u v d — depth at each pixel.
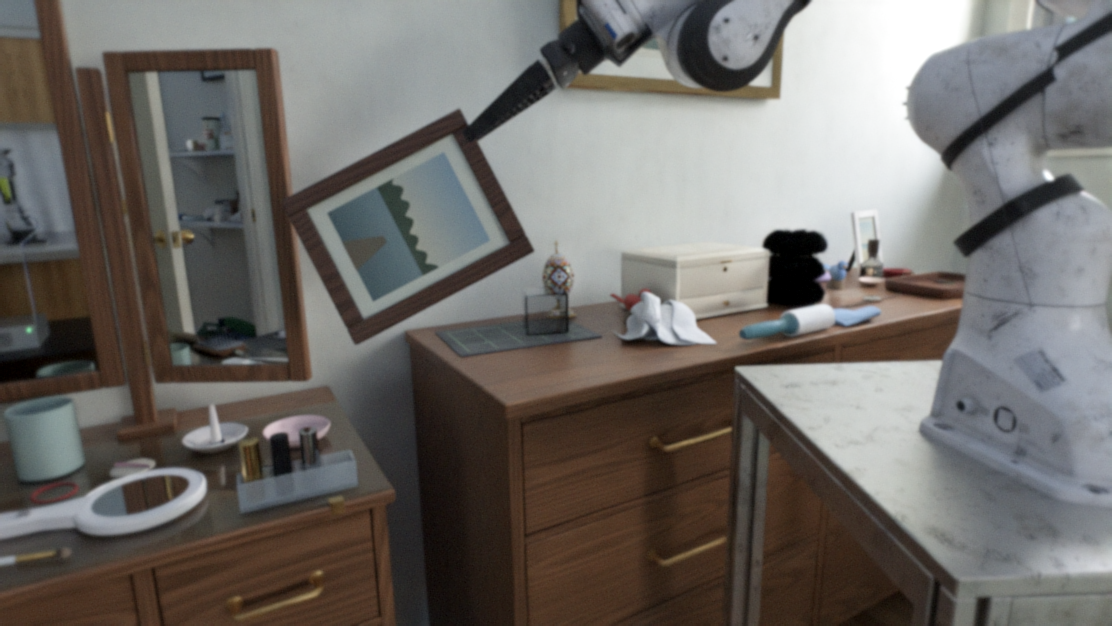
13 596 0.590
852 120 1.758
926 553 0.436
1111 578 0.408
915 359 1.303
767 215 1.656
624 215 1.425
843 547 1.294
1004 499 0.498
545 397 0.841
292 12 1.021
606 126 1.359
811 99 1.661
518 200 1.285
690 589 1.082
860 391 0.743
